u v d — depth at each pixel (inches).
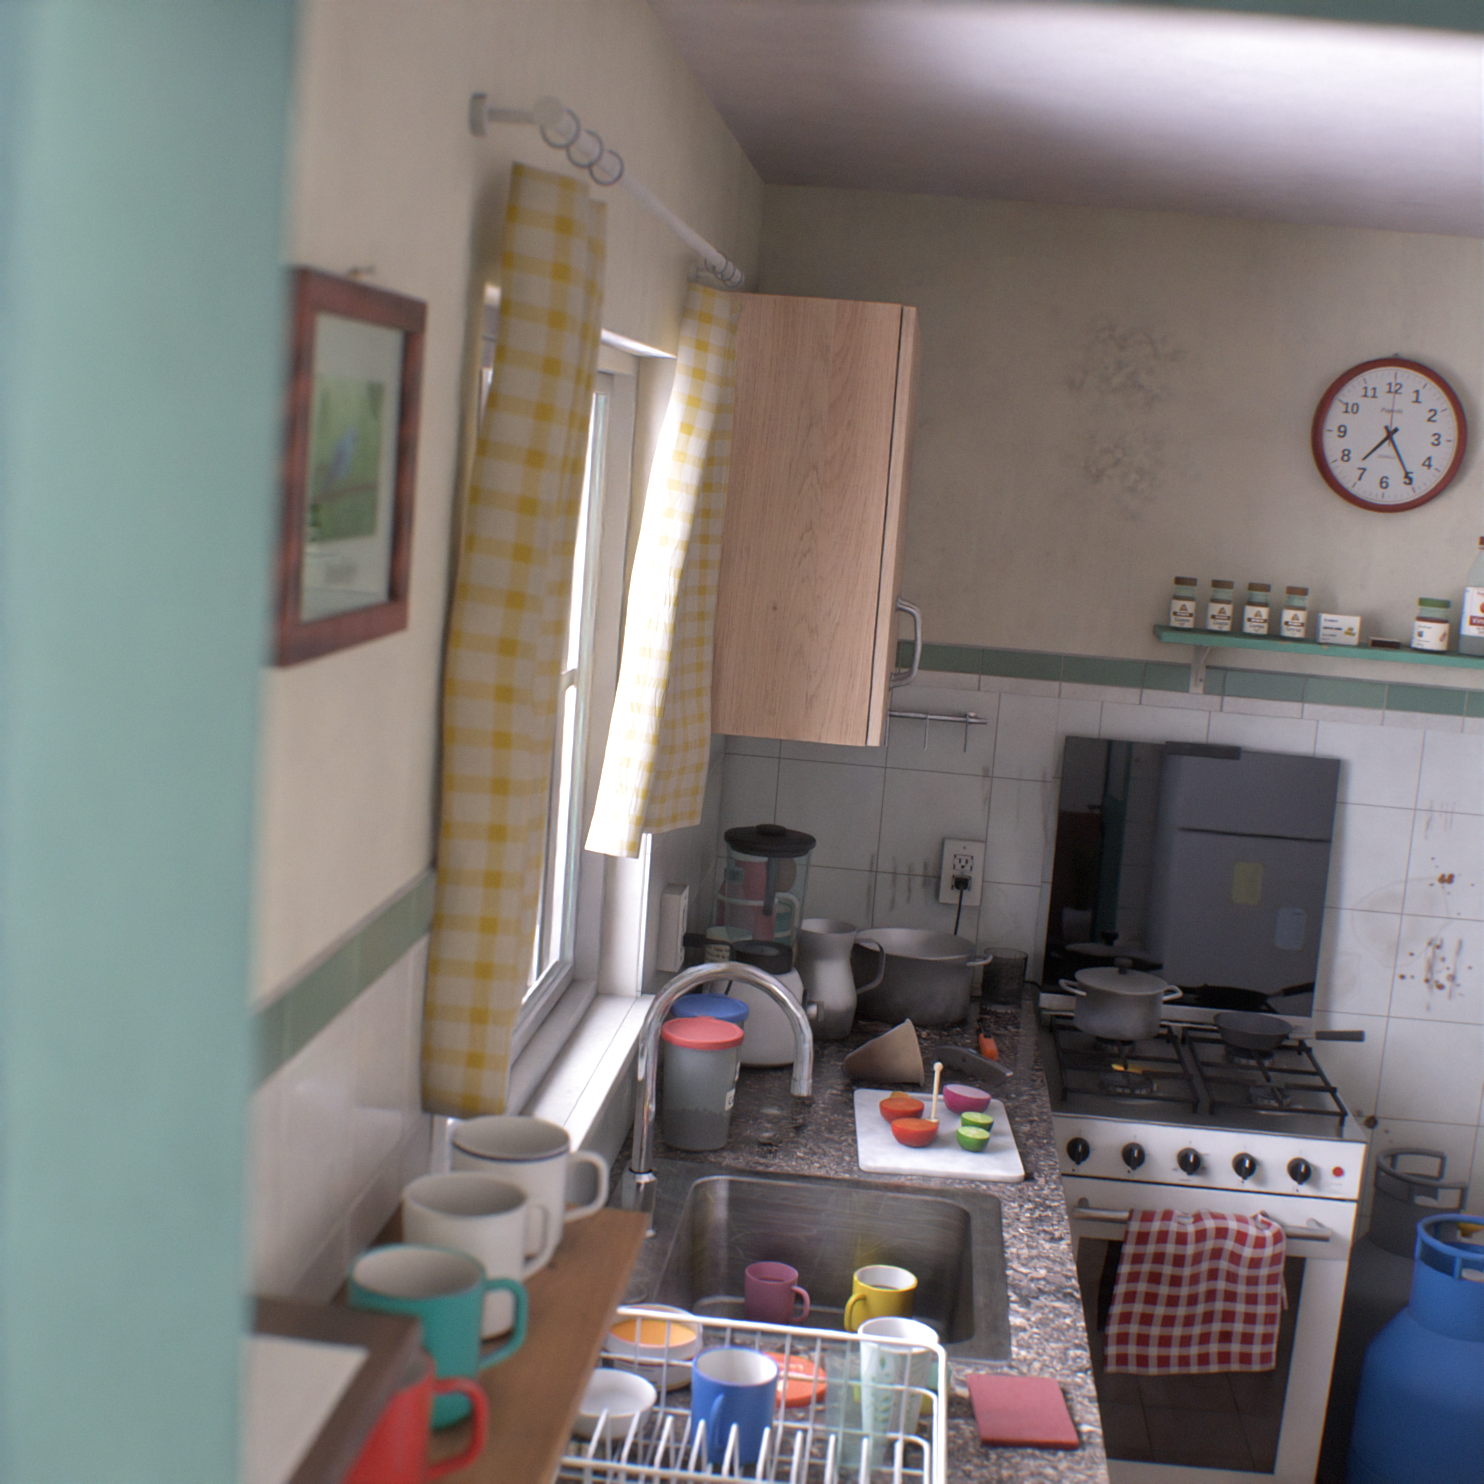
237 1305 20.30
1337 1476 142.14
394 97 49.96
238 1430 20.60
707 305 100.76
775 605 112.71
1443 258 141.24
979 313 145.06
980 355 145.47
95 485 15.17
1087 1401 84.12
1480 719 145.29
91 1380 16.46
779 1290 103.60
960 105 106.44
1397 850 147.09
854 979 141.95
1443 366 142.28
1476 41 17.63
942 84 100.78
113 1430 17.03
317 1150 51.07
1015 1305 93.62
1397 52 83.48
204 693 17.98
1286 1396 129.89
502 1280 48.23
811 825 151.17
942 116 110.40
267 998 46.28
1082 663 147.63
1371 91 92.39
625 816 102.82
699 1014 114.91
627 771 102.58
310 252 44.66
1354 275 142.04
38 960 14.87
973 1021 141.51
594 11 74.99
